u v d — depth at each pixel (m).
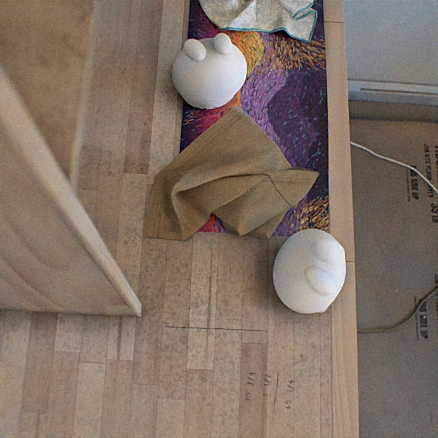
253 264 0.875
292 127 0.948
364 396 1.696
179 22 1.006
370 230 1.859
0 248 0.462
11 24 0.410
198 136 0.937
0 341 0.826
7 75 0.397
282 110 0.957
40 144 0.295
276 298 0.860
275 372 0.827
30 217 0.374
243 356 0.832
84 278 0.571
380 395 1.699
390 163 1.936
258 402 0.813
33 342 0.828
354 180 1.912
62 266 0.519
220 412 0.807
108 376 0.817
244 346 0.837
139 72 0.972
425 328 1.766
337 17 1.022
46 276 0.570
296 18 1.009
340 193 0.916
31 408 0.799
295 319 0.851
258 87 0.969
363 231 1.857
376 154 1.937
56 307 0.787
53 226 0.392
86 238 0.425
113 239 0.880
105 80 0.965
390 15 1.489
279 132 0.944
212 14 1.004
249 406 0.811
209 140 0.933
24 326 0.834
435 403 1.696
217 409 0.808
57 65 0.401
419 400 1.697
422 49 1.627
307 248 0.776
